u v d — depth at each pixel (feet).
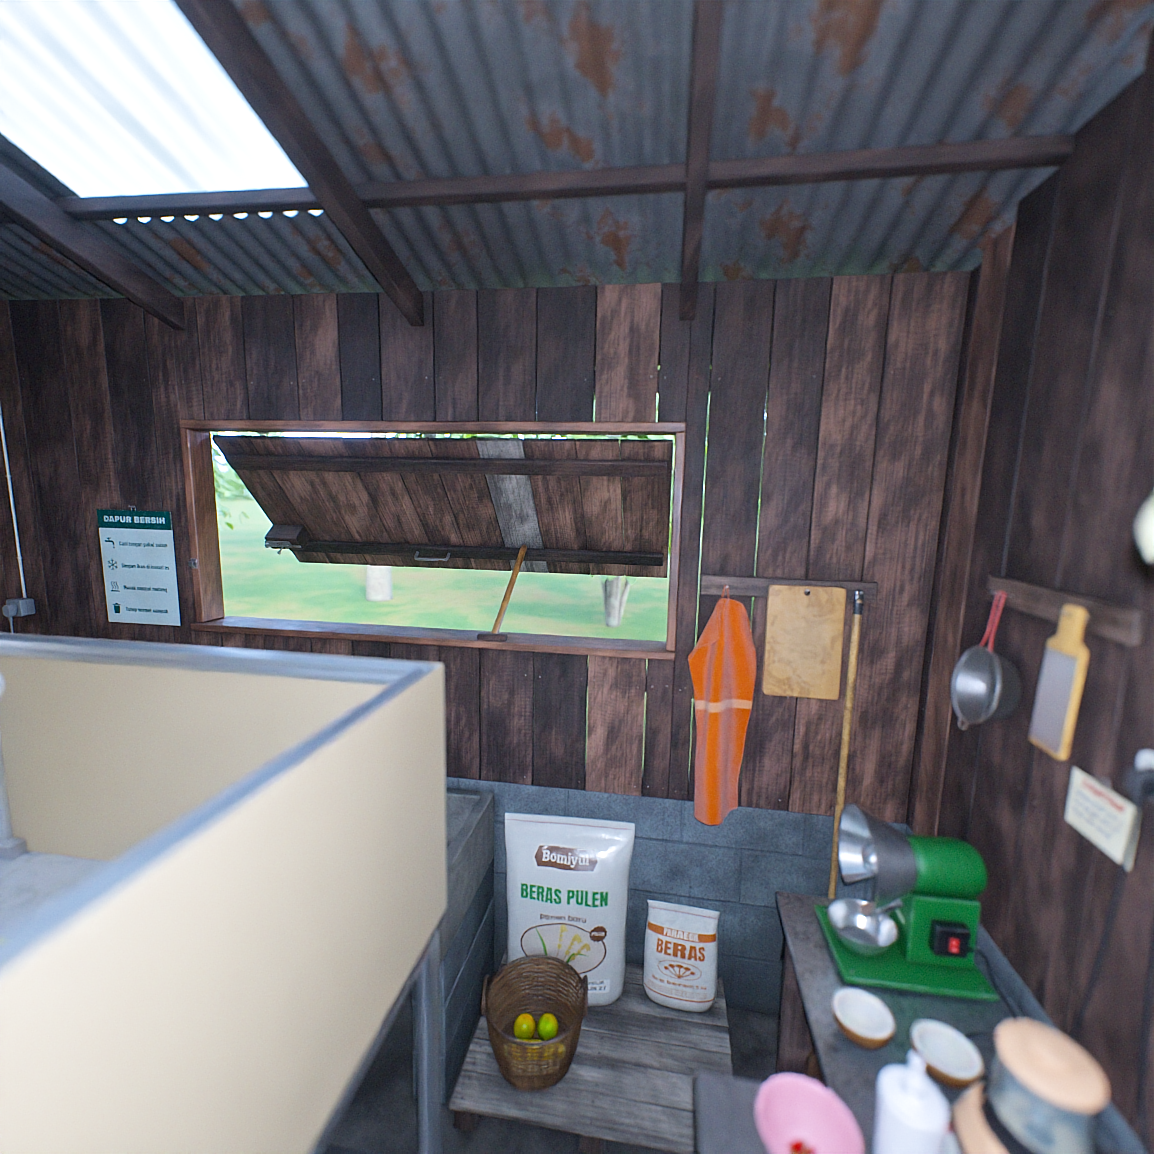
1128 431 3.293
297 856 2.436
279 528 7.830
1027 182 4.410
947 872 4.141
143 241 5.640
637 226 5.067
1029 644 4.076
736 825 6.210
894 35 3.430
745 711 5.999
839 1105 2.828
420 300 5.834
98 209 5.027
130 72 4.016
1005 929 4.231
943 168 4.092
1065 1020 3.606
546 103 3.973
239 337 6.268
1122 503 3.309
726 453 5.663
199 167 4.723
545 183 4.434
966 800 4.811
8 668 4.514
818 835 6.086
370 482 7.037
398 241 5.433
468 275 5.858
